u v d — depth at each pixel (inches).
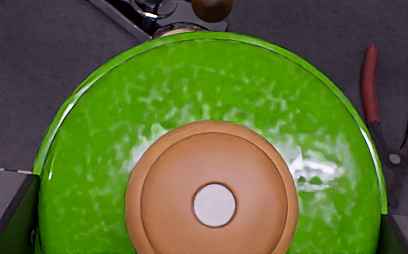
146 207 5.27
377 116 30.10
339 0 34.03
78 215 6.19
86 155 6.23
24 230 5.94
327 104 6.33
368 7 34.09
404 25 33.84
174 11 30.94
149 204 5.26
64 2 31.25
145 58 6.35
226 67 6.32
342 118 6.32
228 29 31.96
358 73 31.83
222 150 5.28
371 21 33.64
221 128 5.83
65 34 30.35
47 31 30.28
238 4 32.85
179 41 6.42
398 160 29.03
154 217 5.24
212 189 5.25
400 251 5.74
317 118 6.29
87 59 29.85
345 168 6.26
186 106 6.25
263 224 5.24
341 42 32.64
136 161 6.19
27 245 6.16
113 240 6.15
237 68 6.32
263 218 5.24
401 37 33.40
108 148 6.22
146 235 5.29
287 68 6.35
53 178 6.24
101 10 31.35
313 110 6.30
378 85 31.65
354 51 32.48
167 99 6.26
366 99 30.54
